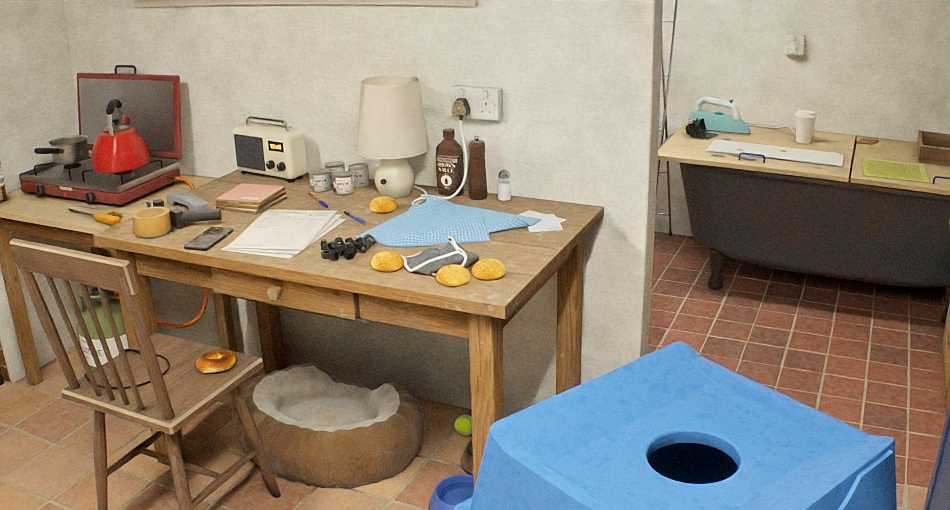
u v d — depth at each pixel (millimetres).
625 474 1255
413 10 2561
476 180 2573
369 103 2488
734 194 3612
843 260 3518
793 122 4051
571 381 2665
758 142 3802
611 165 2492
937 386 3031
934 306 3646
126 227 2443
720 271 3825
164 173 2929
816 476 1197
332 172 2750
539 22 2426
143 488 2566
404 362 3031
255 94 2889
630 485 1230
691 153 3637
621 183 2499
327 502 2525
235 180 2832
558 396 1388
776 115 4072
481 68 2543
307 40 2738
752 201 3582
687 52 4136
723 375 1472
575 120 2487
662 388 1452
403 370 3045
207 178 3057
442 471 2667
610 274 2611
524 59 2482
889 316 3569
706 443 1356
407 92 2484
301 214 2490
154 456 2426
